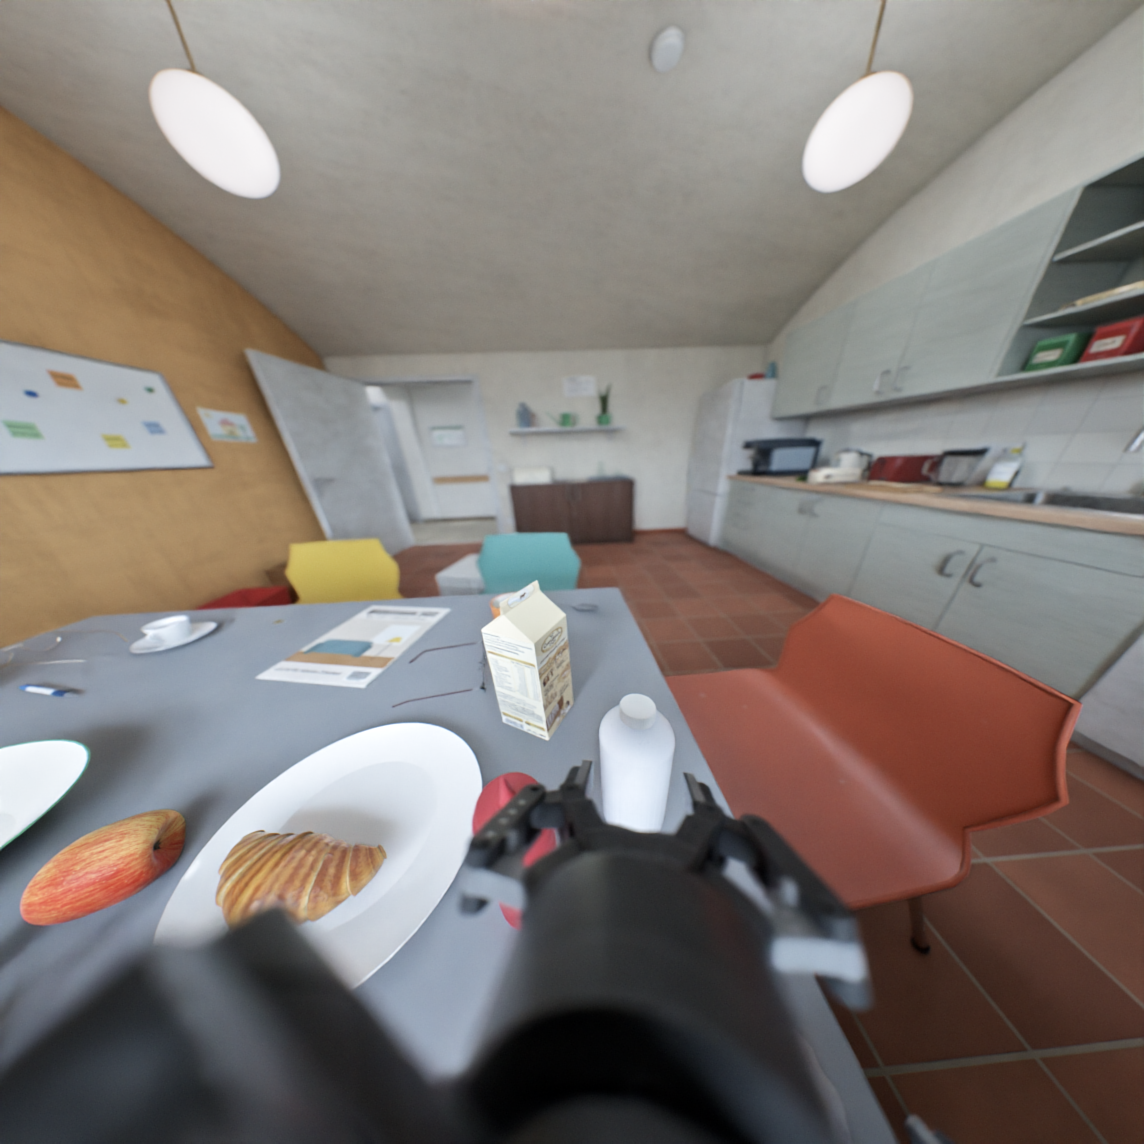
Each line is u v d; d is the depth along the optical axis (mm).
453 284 2197
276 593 1836
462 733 429
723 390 2592
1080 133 1208
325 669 567
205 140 876
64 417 1286
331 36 1060
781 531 2166
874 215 1851
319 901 244
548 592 857
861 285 2070
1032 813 401
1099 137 1169
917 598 1370
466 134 1368
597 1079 57
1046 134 1286
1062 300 1154
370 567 1353
